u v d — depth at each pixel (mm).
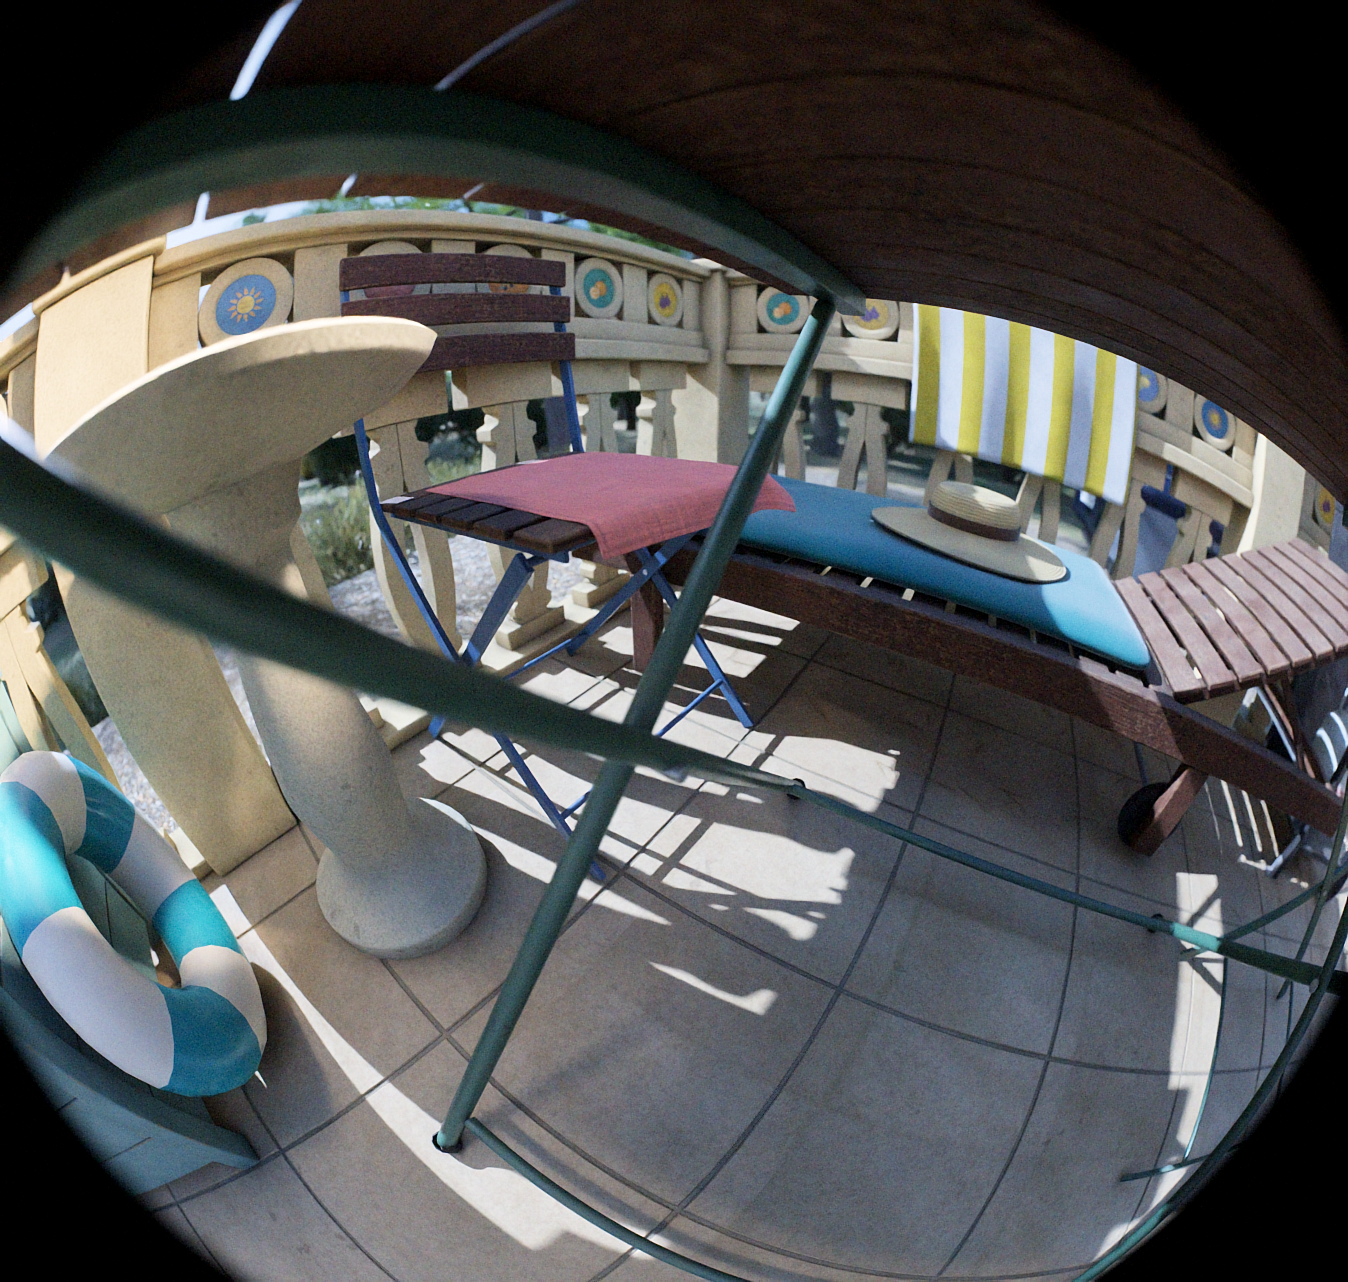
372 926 470
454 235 561
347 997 412
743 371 1354
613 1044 416
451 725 899
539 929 299
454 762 811
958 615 625
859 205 168
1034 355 734
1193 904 360
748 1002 459
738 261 330
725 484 562
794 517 842
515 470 686
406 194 130
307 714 376
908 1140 265
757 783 492
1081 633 514
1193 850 452
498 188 153
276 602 94
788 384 350
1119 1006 297
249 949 420
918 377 951
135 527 55
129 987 119
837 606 706
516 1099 345
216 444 174
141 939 285
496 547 964
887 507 919
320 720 389
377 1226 135
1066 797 663
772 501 652
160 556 62
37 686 209
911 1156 245
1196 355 127
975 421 909
